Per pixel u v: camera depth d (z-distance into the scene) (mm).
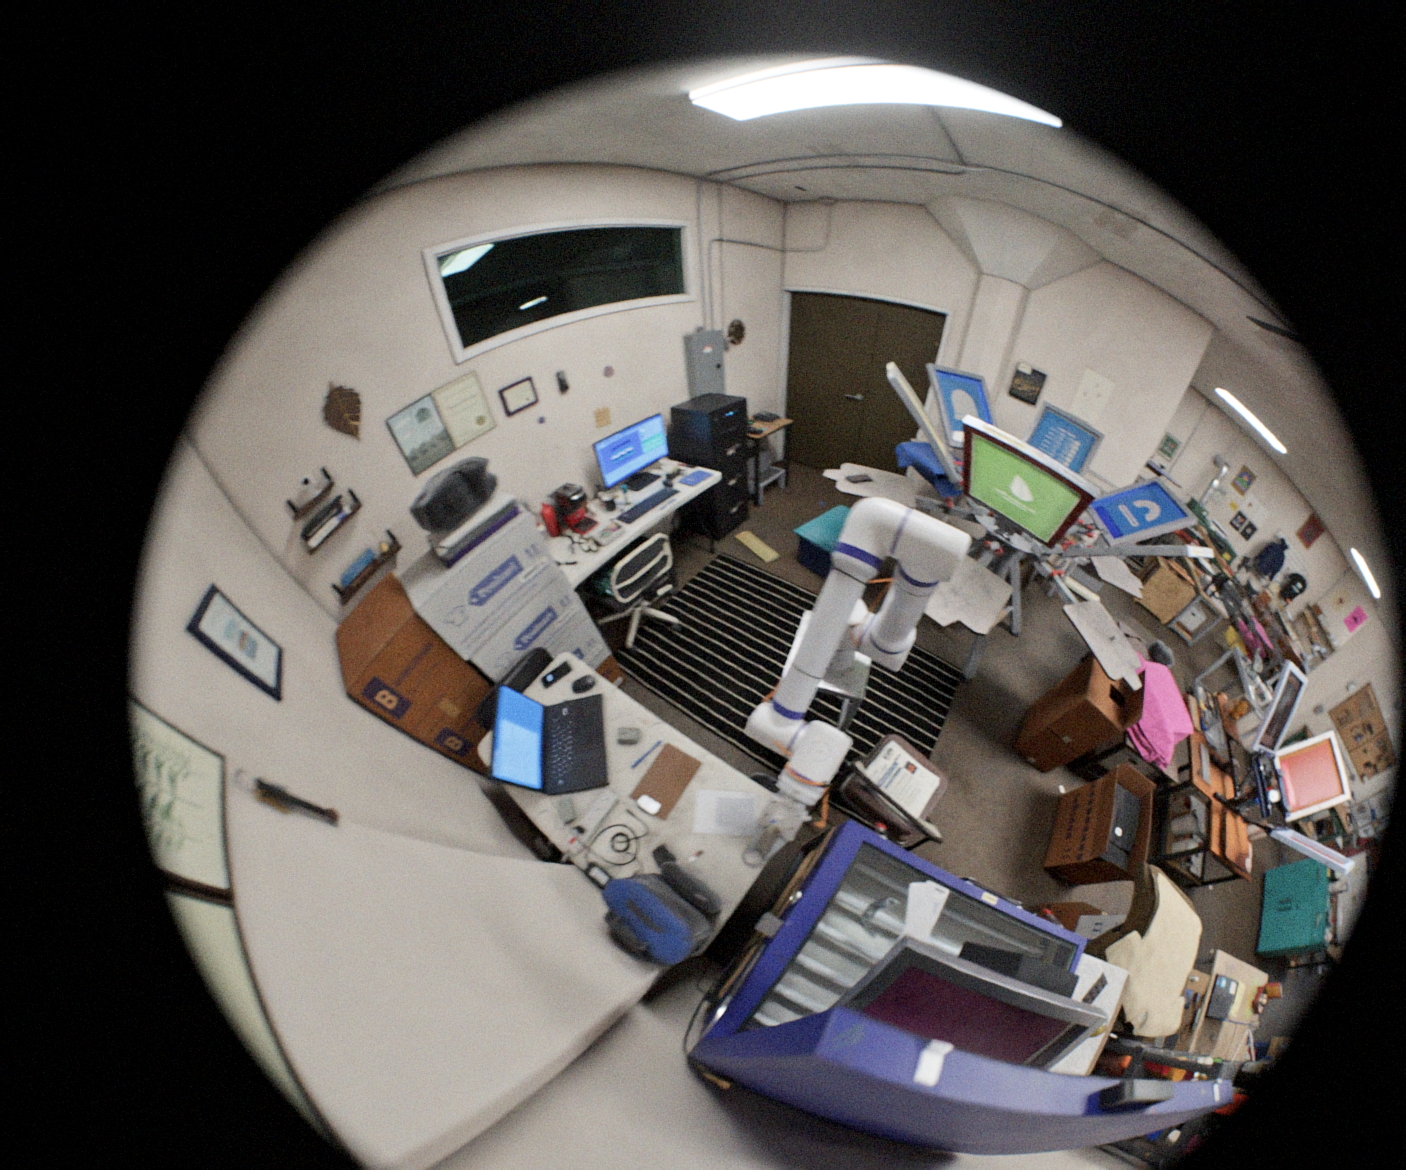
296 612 591
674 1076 453
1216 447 2006
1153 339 763
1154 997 489
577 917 672
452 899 371
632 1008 648
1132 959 630
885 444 3020
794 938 715
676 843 1063
